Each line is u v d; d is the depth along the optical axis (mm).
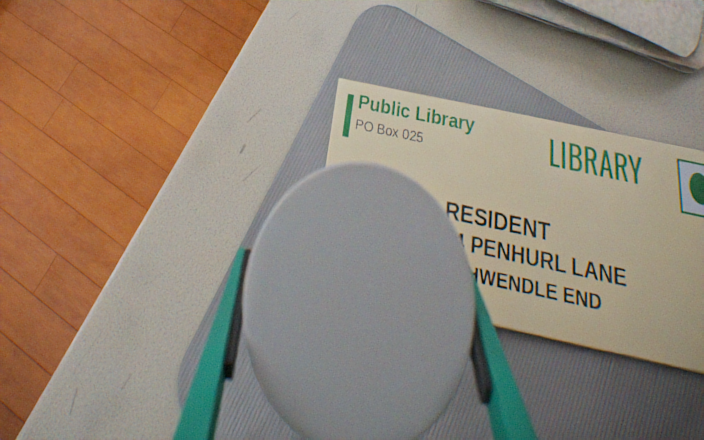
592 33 366
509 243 326
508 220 330
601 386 304
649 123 360
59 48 1346
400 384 134
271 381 133
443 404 133
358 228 138
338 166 139
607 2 353
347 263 137
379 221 138
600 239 327
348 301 136
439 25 383
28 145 1262
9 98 1301
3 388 1092
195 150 352
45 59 1336
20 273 1167
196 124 1281
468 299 136
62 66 1330
